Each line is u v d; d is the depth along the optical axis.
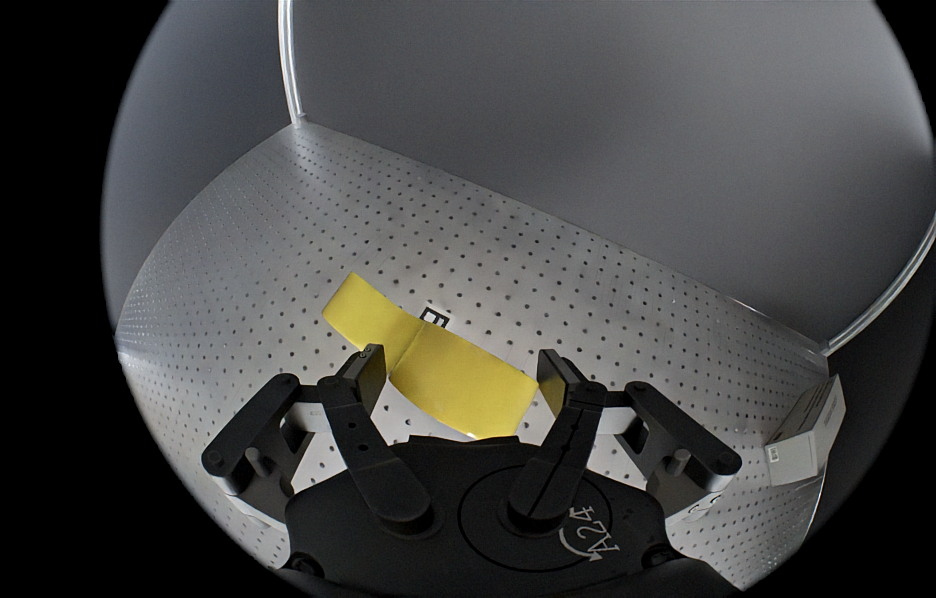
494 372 0.101
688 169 0.280
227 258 0.225
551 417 0.219
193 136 0.205
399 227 0.344
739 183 0.256
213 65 0.176
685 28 0.179
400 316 0.142
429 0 0.247
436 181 0.424
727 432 0.204
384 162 0.436
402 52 0.314
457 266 0.322
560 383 0.094
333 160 0.417
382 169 0.422
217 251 0.222
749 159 0.232
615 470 0.181
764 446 0.174
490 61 0.289
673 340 0.299
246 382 0.143
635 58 0.226
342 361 0.209
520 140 0.352
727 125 0.224
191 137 0.200
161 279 0.122
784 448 0.137
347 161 0.422
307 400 0.055
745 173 0.245
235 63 0.236
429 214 0.371
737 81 0.187
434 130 0.394
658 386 0.252
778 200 0.237
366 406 0.076
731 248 0.315
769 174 0.227
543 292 0.320
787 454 0.126
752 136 0.214
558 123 0.315
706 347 0.296
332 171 0.396
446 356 0.101
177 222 0.202
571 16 0.220
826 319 0.272
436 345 0.106
